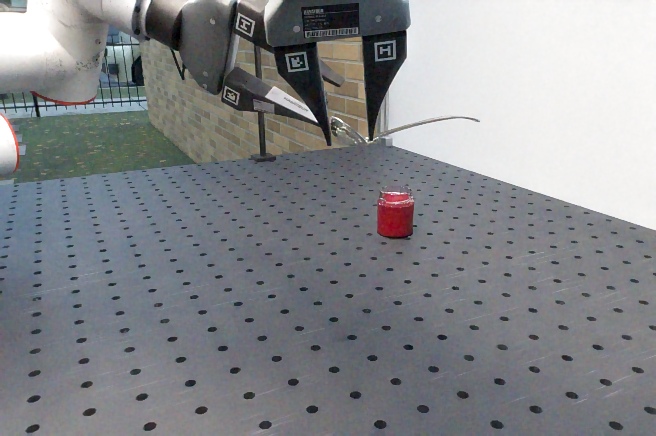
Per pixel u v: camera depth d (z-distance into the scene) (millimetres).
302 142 2643
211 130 4233
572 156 1170
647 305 760
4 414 562
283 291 809
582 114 1133
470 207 1174
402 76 1688
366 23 453
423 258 919
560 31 1151
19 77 568
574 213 1129
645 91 1008
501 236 1011
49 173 4638
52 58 586
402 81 1692
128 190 1330
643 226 1052
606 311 744
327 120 534
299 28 452
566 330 699
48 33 582
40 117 7586
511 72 1288
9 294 814
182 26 560
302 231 1048
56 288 830
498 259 912
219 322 727
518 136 1298
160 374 620
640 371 624
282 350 662
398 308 757
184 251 961
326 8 441
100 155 5283
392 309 754
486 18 1334
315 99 512
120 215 1151
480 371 618
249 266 896
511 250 947
